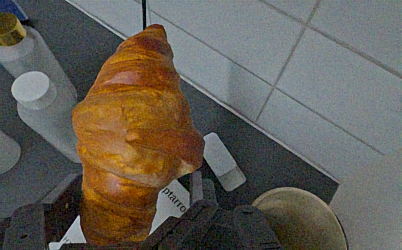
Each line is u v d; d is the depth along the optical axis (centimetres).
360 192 40.2
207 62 38.7
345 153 34.4
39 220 11.0
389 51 21.8
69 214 15.1
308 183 38.9
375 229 45.3
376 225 44.1
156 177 14.4
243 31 30.1
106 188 14.2
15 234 10.1
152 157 13.9
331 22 23.0
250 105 39.8
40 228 10.4
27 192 36.3
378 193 37.7
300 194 25.1
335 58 25.3
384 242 46.5
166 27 38.7
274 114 37.8
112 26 49.0
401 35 20.4
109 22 48.6
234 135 41.5
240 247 12.1
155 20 39.1
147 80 14.9
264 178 38.8
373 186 37.2
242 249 12.1
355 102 27.6
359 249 54.9
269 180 38.8
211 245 12.6
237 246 12.2
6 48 44.1
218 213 12.7
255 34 29.3
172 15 35.8
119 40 48.2
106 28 49.2
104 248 10.2
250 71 34.3
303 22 24.7
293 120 36.1
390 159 31.6
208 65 39.1
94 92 15.0
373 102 26.2
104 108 13.7
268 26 27.4
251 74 34.6
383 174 34.2
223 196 37.4
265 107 37.9
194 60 40.4
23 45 45.3
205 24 33.1
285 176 39.1
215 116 42.7
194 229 10.6
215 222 12.4
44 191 36.4
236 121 42.5
